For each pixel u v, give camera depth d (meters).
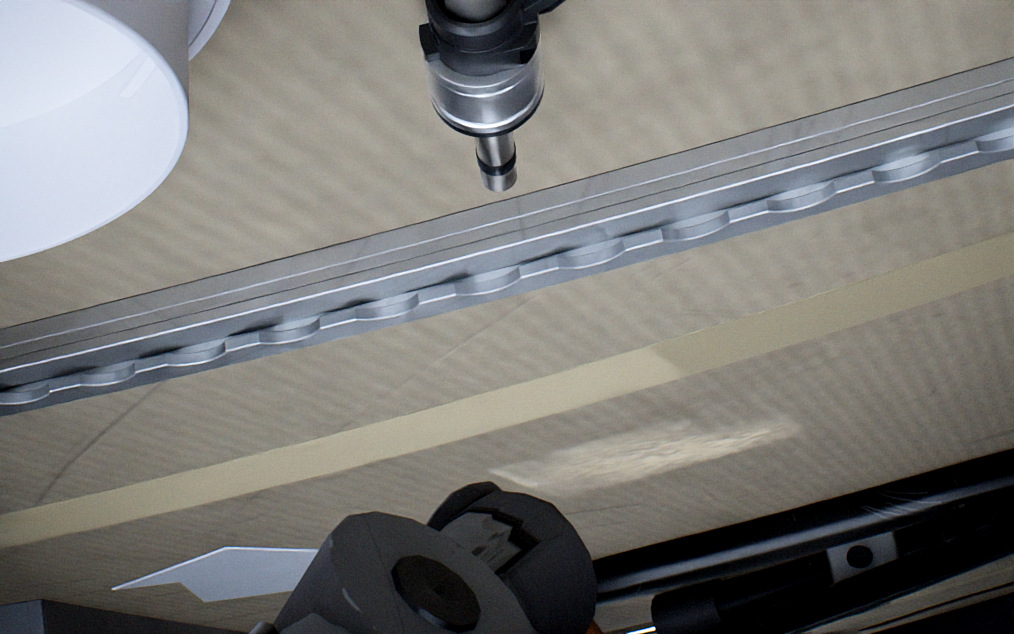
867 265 0.448
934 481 0.803
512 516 0.134
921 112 0.334
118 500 0.545
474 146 0.322
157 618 0.804
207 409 0.458
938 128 0.332
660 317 0.454
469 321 0.424
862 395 0.604
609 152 0.338
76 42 0.241
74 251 0.335
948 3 0.304
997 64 0.333
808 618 0.946
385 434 0.517
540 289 0.411
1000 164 0.394
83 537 0.595
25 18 0.232
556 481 0.637
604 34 0.289
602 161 0.341
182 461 0.509
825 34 0.306
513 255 0.352
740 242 0.407
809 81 0.324
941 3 0.303
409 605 0.110
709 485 0.711
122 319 0.362
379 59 0.281
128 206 0.240
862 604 0.913
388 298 0.379
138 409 0.448
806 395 0.583
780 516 0.823
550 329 0.444
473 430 0.532
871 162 0.342
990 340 0.567
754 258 0.421
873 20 0.304
